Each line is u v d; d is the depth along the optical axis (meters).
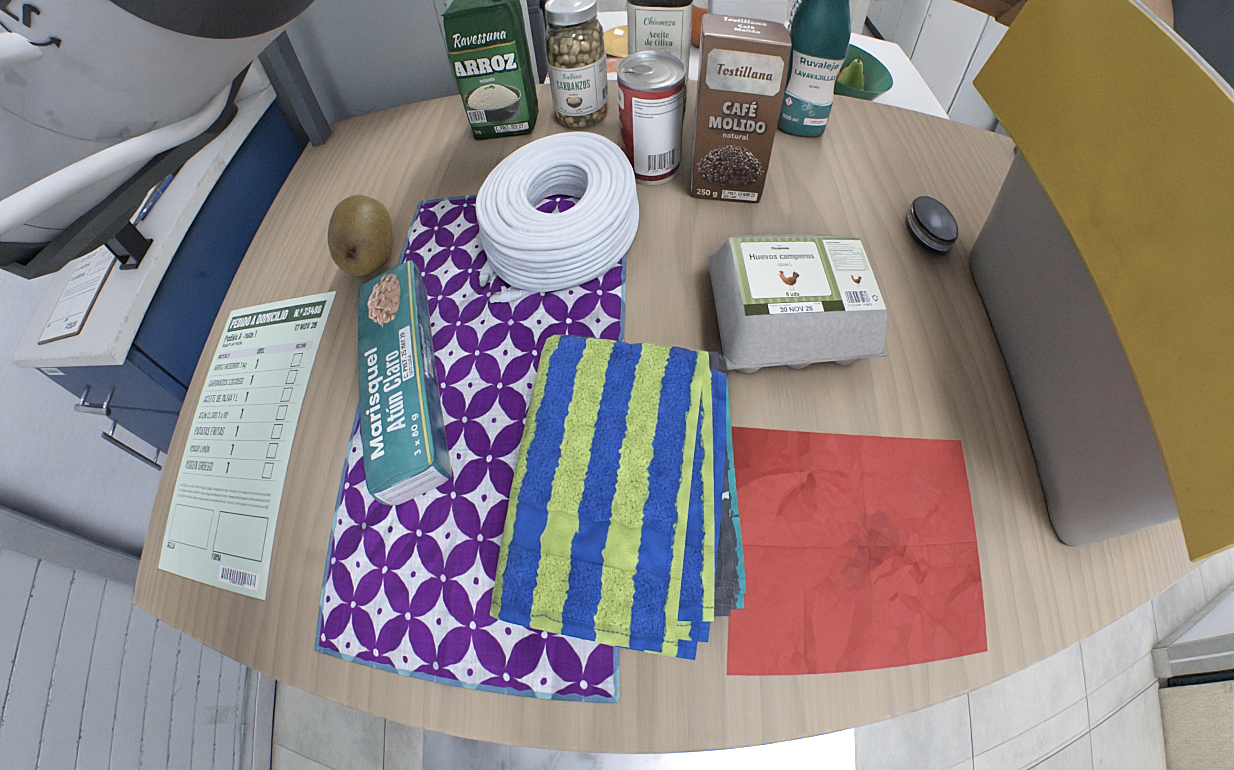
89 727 0.276
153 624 0.498
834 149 0.526
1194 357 0.136
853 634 0.279
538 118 0.536
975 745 0.879
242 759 0.650
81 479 0.403
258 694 0.782
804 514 0.319
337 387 0.353
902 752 0.897
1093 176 0.205
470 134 0.523
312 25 0.467
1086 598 0.274
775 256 0.339
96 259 0.310
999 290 0.387
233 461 0.309
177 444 0.309
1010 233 0.359
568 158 0.413
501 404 0.352
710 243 0.438
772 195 0.475
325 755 0.811
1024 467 0.335
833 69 0.453
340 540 0.291
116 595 0.416
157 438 0.505
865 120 0.568
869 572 0.299
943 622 0.278
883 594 0.291
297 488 0.306
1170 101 0.139
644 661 0.271
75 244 0.053
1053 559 0.294
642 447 0.275
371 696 0.242
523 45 0.444
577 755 0.346
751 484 0.329
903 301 0.416
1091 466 0.259
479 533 0.304
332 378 0.357
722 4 0.398
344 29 0.490
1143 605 0.987
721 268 0.354
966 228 0.477
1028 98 0.256
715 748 0.246
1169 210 0.150
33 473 0.290
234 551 0.271
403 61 0.559
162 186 0.365
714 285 0.366
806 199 0.476
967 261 0.450
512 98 0.470
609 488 0.262
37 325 0.260
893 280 0.428
